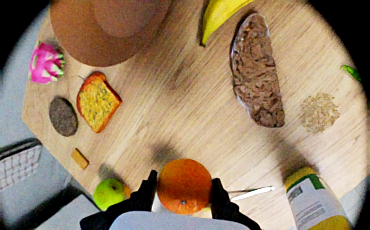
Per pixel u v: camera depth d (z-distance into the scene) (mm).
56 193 1762
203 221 115
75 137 463
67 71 391
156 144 380
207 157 349
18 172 875
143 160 409
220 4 217
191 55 289
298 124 271
